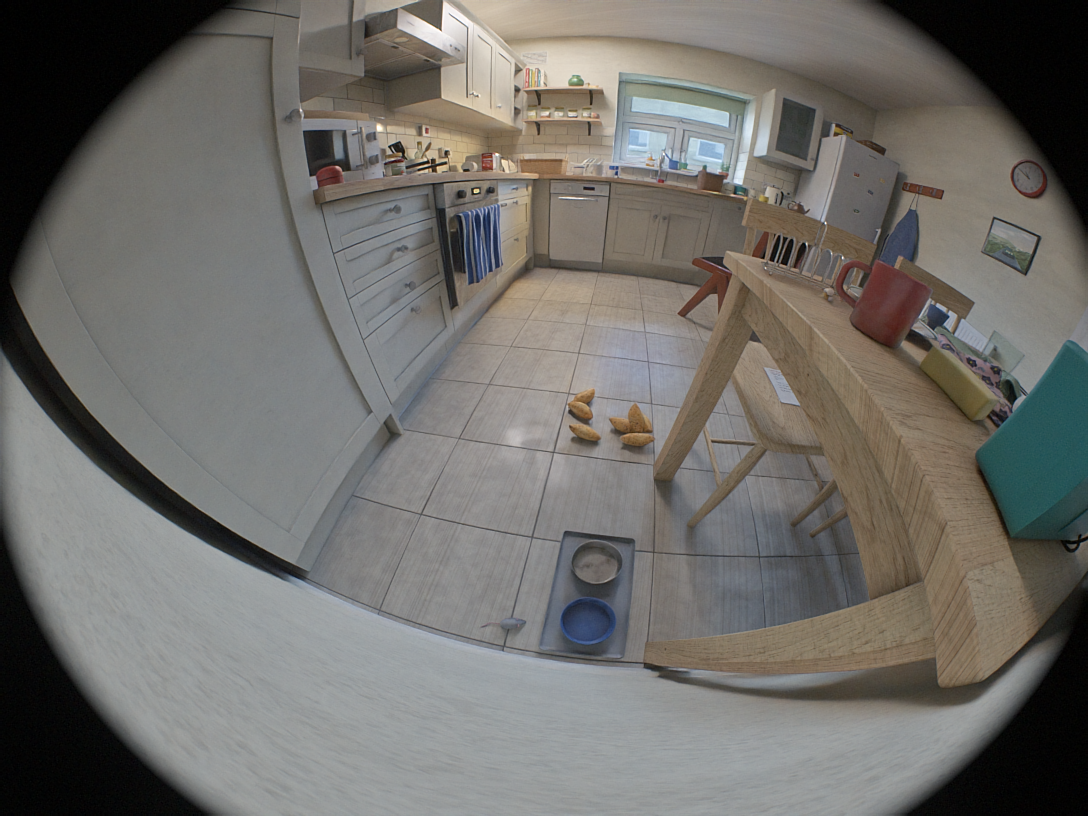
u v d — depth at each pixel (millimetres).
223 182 234
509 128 1851
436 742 73
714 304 2143
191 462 318
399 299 916
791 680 260
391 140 1091
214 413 370
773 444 520
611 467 1015
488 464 1010
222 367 374
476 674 277
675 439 814
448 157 1628
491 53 985
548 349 1534
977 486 99
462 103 1063
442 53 598
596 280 2362
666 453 873
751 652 244
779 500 904
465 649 517
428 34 445
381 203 678
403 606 649
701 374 666
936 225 925
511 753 78
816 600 629
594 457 1045
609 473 997
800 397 321
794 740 68
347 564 713
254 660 76
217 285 319
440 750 67
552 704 190
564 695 237
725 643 302
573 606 675
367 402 839
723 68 1151
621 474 994
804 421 561
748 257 474
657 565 764
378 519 833
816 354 246
